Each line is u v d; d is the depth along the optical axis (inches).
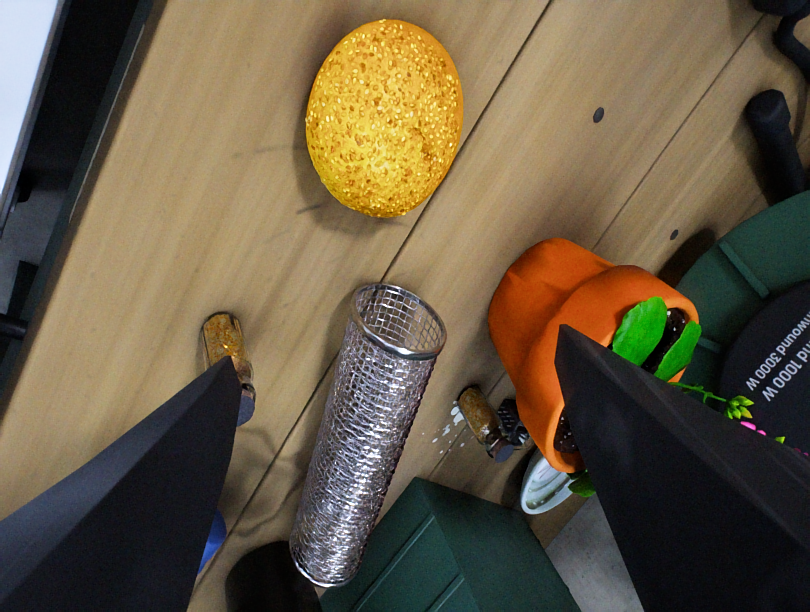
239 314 9.76
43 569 2.42
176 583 3.54
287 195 8.94
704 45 11.58
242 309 9.74
